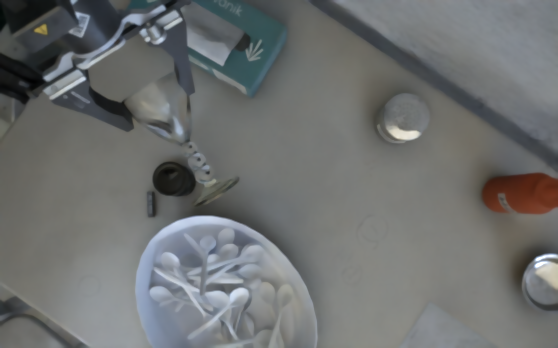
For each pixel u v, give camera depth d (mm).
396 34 887
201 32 829
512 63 737
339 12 951
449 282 893
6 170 899
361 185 899
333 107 904
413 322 890
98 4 464
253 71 830
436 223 897
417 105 816
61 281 891
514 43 688
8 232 895
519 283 893
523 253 895
